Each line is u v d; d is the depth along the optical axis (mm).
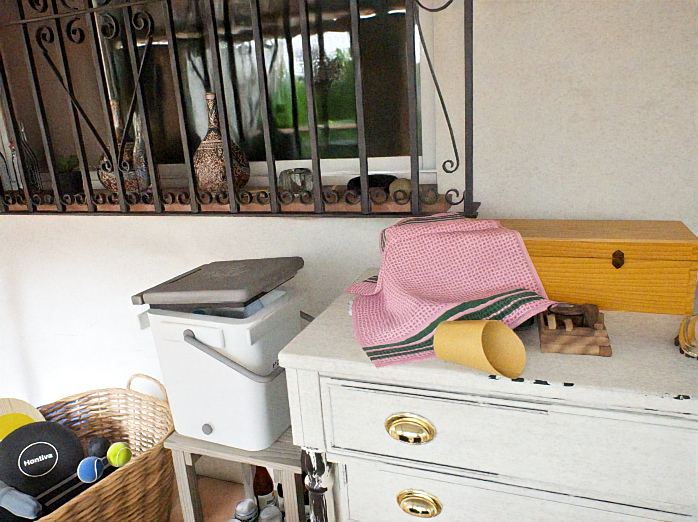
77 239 1895
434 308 917
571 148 1266
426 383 828
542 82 1249
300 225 1573
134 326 1917
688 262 922
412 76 1193
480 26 1261
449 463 871
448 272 1050
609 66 1194
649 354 819
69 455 1557
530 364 813
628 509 789
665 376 754
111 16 1416
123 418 1737
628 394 726
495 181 1347
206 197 1626
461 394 829
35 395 2221
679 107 1170
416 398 858
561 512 873
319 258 1581
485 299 932
